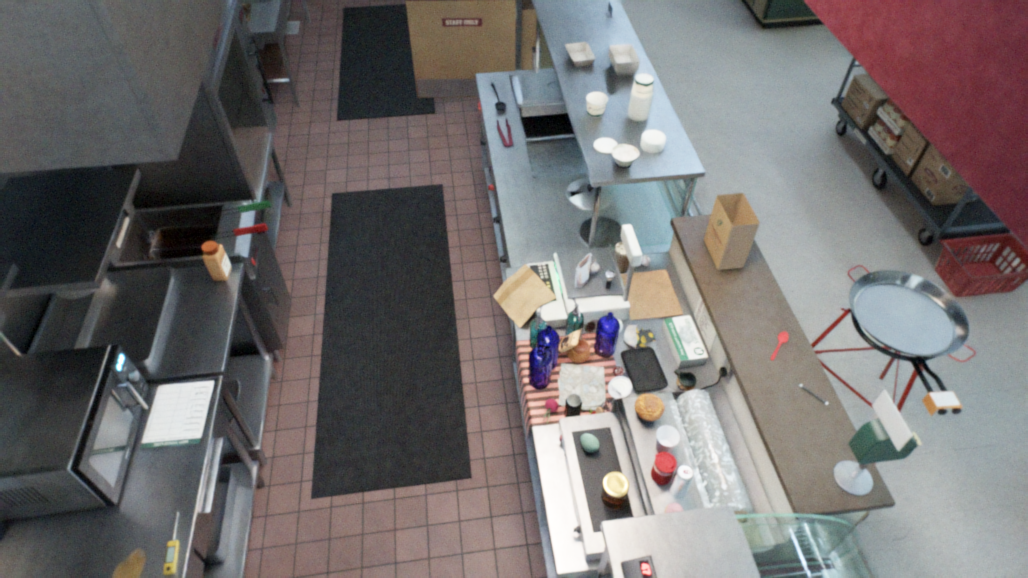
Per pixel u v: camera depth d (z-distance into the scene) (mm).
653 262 3250
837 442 2359
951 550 3238
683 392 2573
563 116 4405
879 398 2027
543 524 3148
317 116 5566
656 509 2257
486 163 4883
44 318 2886
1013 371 3916
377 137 5380
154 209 3459
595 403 2716
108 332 2958
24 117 1828
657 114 3228
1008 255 4356
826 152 5265
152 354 2861
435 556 3202
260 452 3417
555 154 4140
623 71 3411
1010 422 3696
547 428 2651
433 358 3945
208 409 2706
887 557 3213
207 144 3333
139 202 3535
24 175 2892
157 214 3474
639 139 3097
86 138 1897
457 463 3505
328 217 4758
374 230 4658
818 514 2195
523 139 3897
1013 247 4321
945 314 3157
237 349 3761
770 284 2846
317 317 4159
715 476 2323
